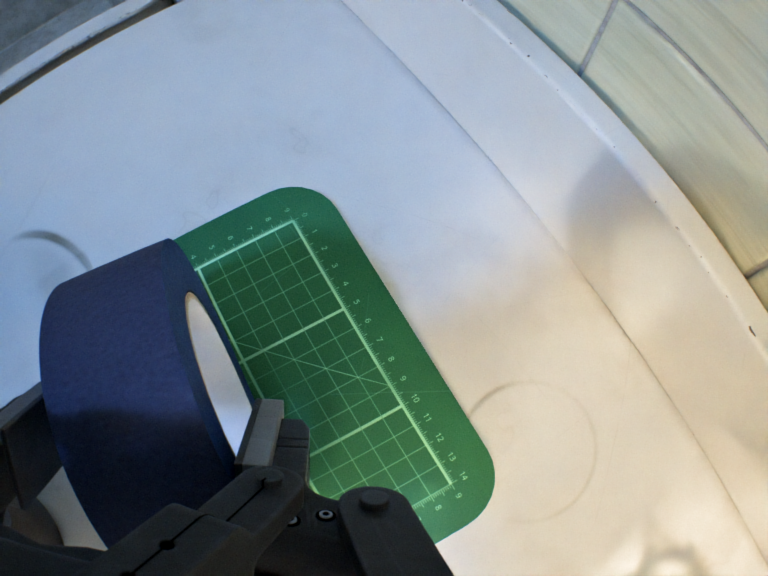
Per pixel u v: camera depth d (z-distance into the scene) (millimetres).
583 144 208
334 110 287
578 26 194
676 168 191
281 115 285
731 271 178
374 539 77
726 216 178
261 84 292
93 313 123
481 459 224
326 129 283
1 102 304
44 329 121
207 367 201
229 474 113
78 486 104
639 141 196
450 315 250
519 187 269
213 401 203
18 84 304
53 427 107
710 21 137
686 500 221
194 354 134
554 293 257
